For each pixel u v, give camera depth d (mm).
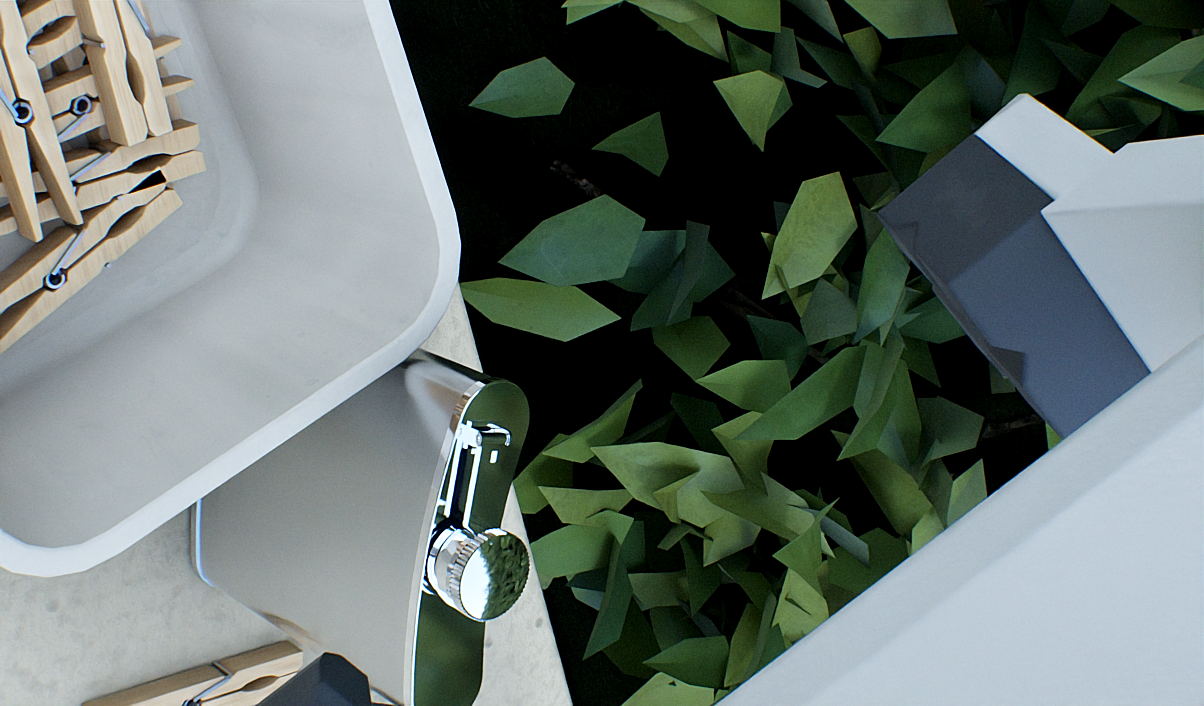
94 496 411
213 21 460
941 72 746
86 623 500
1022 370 123
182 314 471
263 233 489
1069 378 124
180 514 513
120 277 474
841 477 1023
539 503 833
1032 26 669
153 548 510
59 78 433
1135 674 73
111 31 420
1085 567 79
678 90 961
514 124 1097
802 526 786
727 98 723
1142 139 656
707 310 1041
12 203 422
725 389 710
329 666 139
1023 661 78
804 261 749
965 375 902
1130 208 110
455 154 1167
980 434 824
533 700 642
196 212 485
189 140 455
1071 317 122
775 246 740
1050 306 121
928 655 82
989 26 698
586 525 832
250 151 485
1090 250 117
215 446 419
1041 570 81
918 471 764
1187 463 80
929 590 85
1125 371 125
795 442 1040
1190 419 81
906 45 754
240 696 532
